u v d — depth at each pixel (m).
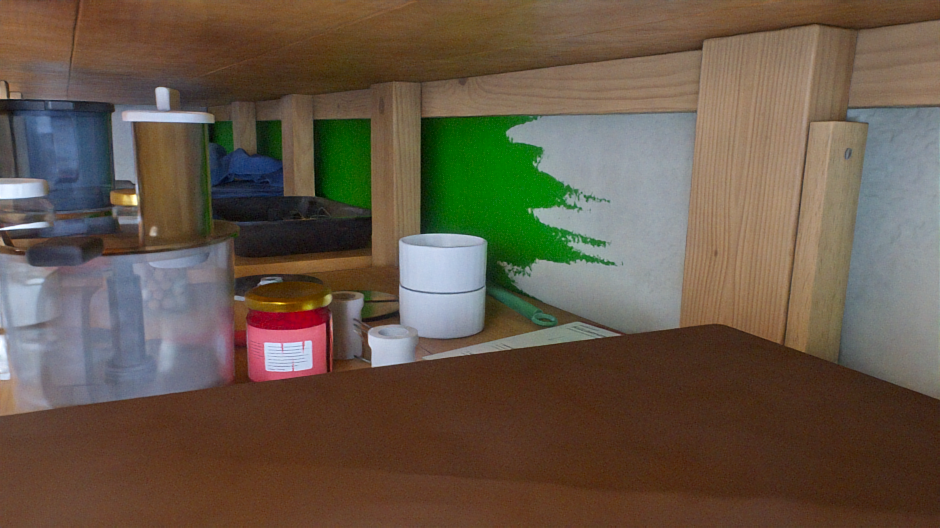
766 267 0.467
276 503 0.155
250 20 0.450
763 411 0.212
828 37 0.430
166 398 0.214
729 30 0.458
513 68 0.751
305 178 1.447
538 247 0.822
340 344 0.594
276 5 0.393
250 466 0.172
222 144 2.446
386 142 1.006
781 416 0.209
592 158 0.724
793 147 0.443
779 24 0.431
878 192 0.472
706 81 0.498
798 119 0.438
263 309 0.496
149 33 0.526
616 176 0.694
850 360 0.499
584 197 0.740
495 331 0.689
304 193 1.452
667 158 0.634
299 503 0.156
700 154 0.508
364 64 0.736
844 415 0.211
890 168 0.464
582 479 0.169
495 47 0.568
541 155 0.802
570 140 0.753
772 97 0.453
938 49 0.407
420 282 0.654
